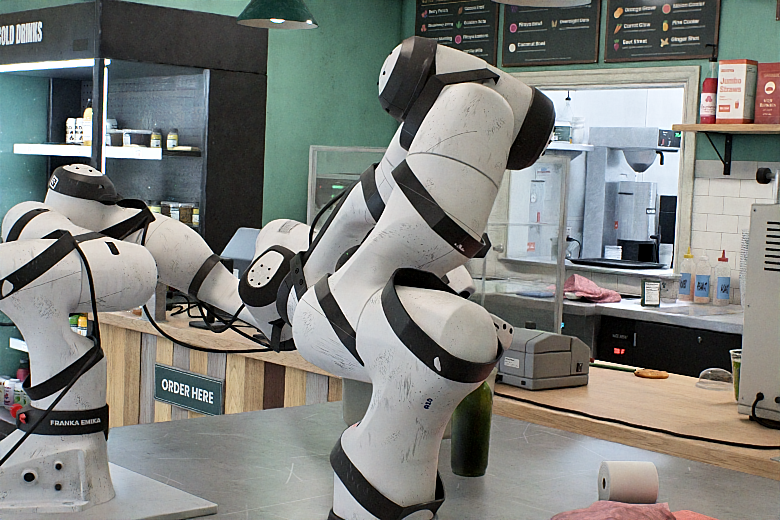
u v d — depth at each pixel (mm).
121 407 4189
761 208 2699
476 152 1373
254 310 2044
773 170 5178
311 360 1404
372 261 1366
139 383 4101
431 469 1350
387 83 1485
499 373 3084
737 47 5293
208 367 3803
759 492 2187
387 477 1323
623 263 6162
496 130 1392
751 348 2723
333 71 6541
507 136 1408
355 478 1332
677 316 4785
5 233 2042
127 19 4310
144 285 1900
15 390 5188
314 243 1760
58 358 1845
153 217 2171
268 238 2097
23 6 5390
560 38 5988
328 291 1377
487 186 1381
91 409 1874
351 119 6648
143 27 4354
